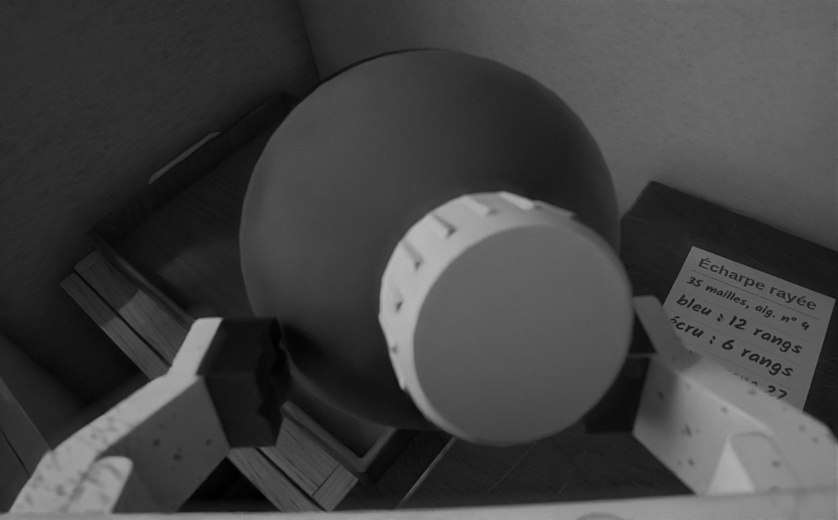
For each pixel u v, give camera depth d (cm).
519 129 9.7
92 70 52.8
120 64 54.6
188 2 57.2
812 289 39.5
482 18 51.3
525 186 9.5
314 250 9.6
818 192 40.9
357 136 9.6
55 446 36.9
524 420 7.6
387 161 9.3
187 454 8.8
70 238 58.3
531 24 48.3
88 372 67.0
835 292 39.1
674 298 40.7
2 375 40.7
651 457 33.8
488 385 7.3
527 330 7.2
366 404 10.8
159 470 8.4
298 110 10.9
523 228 6.9
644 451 34.1
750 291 40.1
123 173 59.9
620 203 55.4
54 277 58.7
